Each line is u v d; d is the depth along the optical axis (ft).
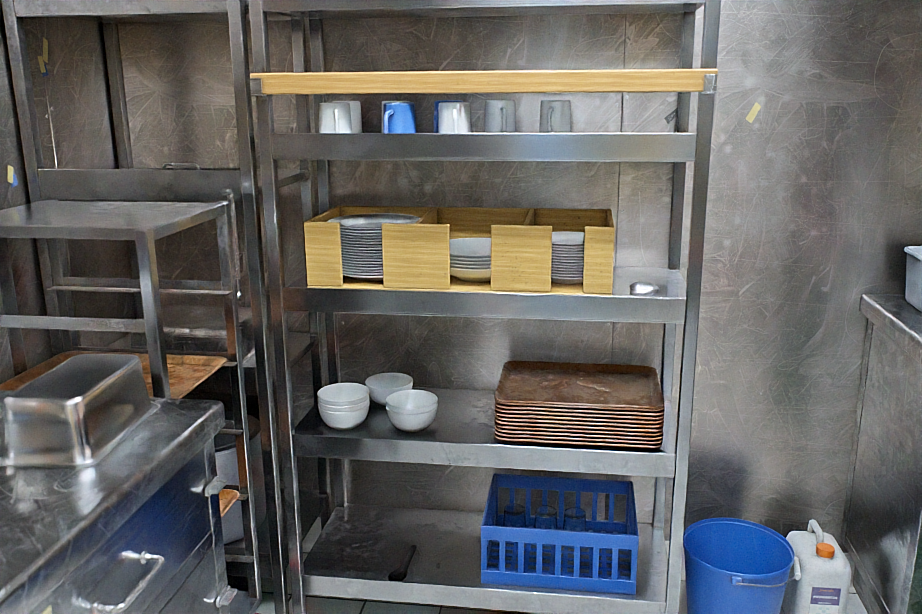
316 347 8.016
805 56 6.814
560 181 7.363
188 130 7.731
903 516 6.398
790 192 7.109
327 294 6.435
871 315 6.974
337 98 7.452
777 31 6.796
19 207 5.845
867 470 7.211
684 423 6.290
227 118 7.646
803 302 7.346
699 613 7.097
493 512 7.963
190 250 8.041
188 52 7.534
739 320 7.465
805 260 7.246
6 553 3.331
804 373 7.513
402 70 7.306
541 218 7.145
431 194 7.563
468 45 7.166
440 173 7.501
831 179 7.034
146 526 4.235
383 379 7.853
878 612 7.277
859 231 7.119
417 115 7.390
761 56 6.863
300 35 7.252
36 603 3.250
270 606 7.717
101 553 3.836
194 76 7.586
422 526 8.072
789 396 7.587
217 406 4.859
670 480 7.969
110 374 4.406
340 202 7.701
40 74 6.687
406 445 6.682
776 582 6.793
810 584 7.019
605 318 6.172
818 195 7.083
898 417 6.555
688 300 6.038
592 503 7.847
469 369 7.956
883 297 7.119
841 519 7.824
